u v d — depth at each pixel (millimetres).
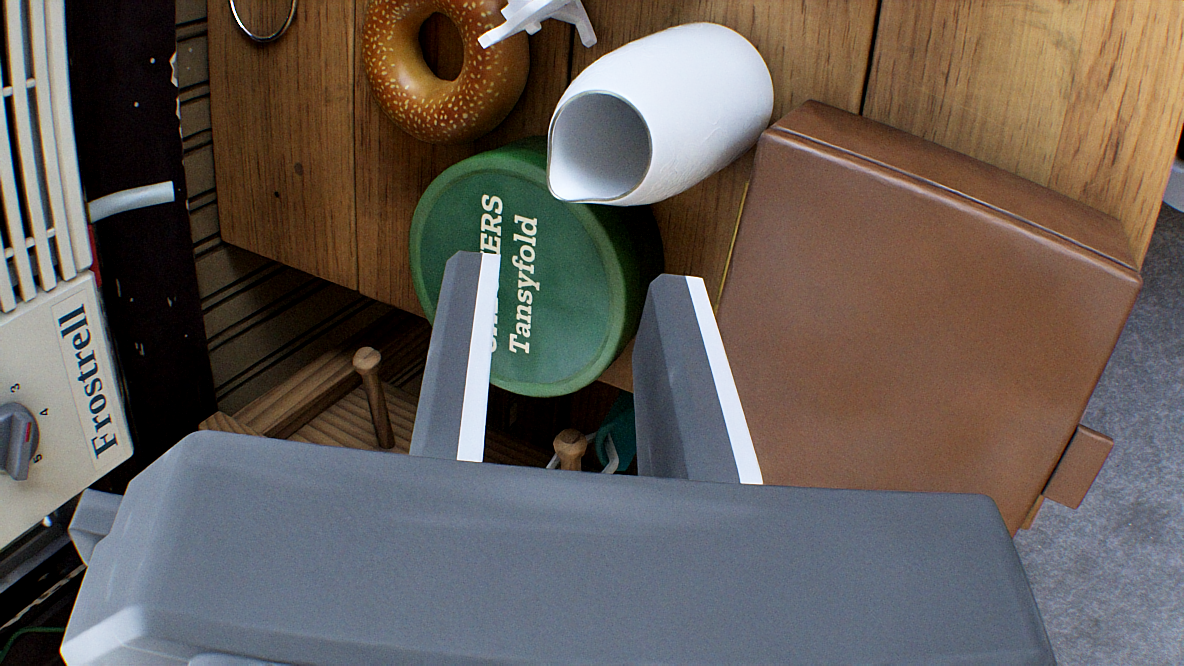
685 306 136
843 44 335
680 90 287
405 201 487
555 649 69
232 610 65
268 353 688
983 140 323
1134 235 303
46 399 346
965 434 304
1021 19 292
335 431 587
